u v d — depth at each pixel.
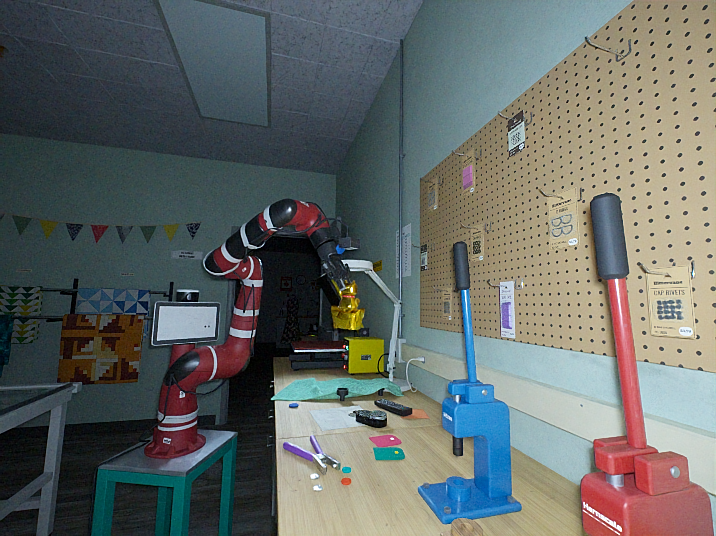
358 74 2.208
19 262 3.019
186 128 2.934
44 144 3.166
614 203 0.384
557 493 0.687
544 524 0.588
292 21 1.803
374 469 0.774
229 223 3.549
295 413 1.159
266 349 8.794
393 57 2.050
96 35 1.921
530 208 0.863
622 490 0.345
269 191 3.701
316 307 10.024
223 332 3.422
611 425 0.627
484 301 1.032
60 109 2.677
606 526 0.346
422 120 1.617
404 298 1.732
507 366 0.961
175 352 1.251
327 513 0.608
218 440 1.309
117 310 2.986
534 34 0.918
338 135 3.006
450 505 0.613
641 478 0.343
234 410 3.761
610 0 0.708
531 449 0.860
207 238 3.474
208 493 2.118
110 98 2.517
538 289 0.825
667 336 0.515
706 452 0.490
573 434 0.708
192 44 1.965
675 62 0.559
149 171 3.390
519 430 0.904
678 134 0.550
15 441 2.838
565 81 0.775
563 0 0.828
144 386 3.183
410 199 1.716
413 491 0.685
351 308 1.039
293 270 9.952
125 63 2.145
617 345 0.385
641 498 0.336
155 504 1.993
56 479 1.738
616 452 0.357
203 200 3.502
